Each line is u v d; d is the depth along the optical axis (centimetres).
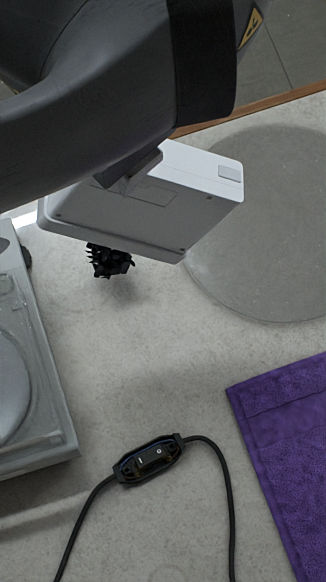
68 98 38.1
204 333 103.8
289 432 100.9
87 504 98.7
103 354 103.2
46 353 97.2
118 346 103.4
